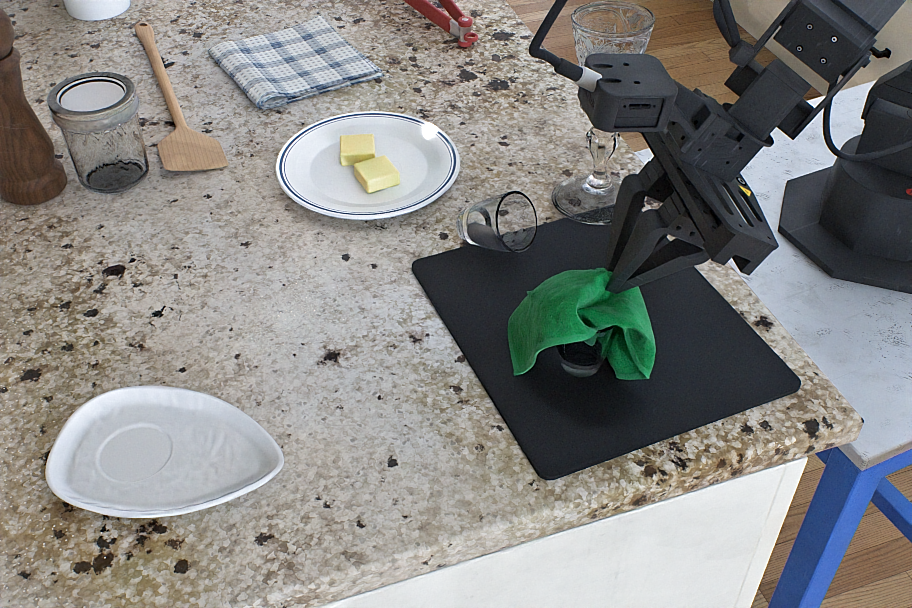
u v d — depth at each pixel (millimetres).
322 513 641
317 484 657
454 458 673
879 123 993
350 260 825
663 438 682
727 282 804
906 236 1001
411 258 826
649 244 635
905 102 963
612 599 753
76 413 686
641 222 639
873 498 1540
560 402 704
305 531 631
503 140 955
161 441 680
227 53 1053
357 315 776
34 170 860
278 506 645
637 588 755
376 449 679
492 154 937
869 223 1005
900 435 865
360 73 1032
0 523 636
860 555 1681
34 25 1122
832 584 1640
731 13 580
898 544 1697
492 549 647
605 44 759
